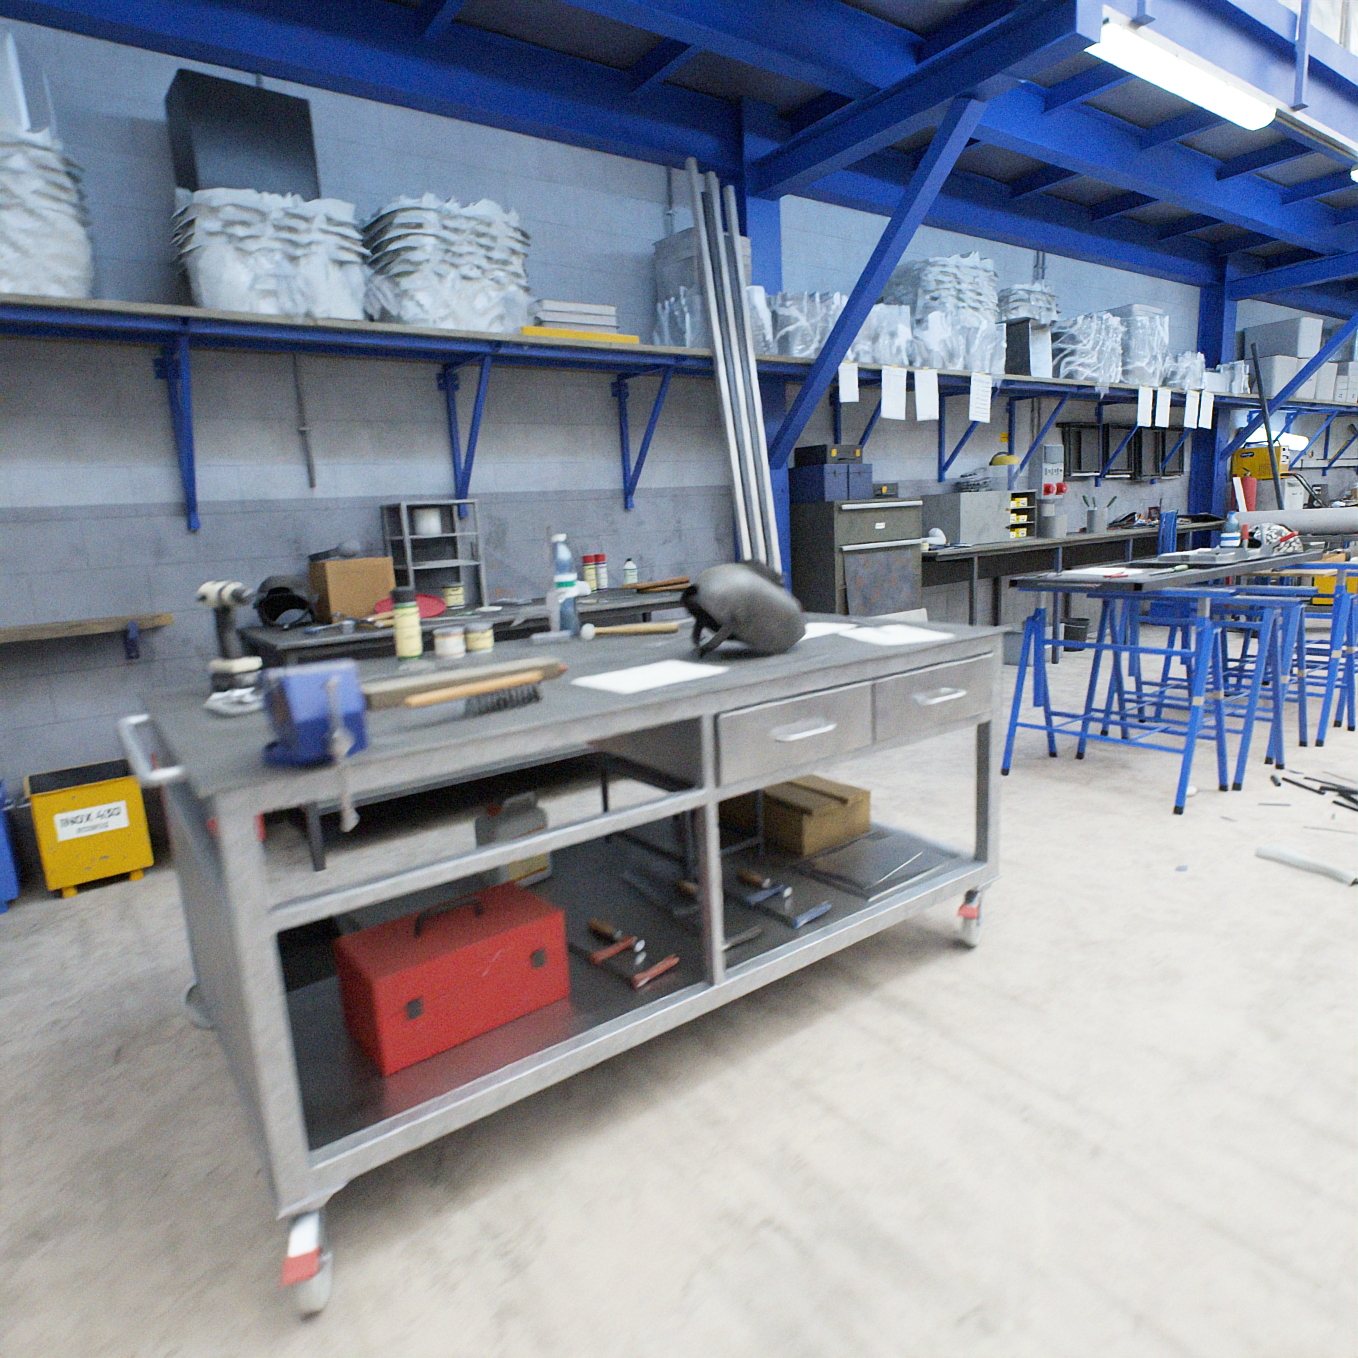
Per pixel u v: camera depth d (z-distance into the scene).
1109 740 3.677
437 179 4.094
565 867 2.627
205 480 3.685
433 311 3.573
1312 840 3.118
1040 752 4.387
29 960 2.755
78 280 2.931
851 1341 1.339
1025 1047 2.033
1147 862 3.011
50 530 3.396
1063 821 3.436
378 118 3.911
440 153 4.087
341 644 3.303
